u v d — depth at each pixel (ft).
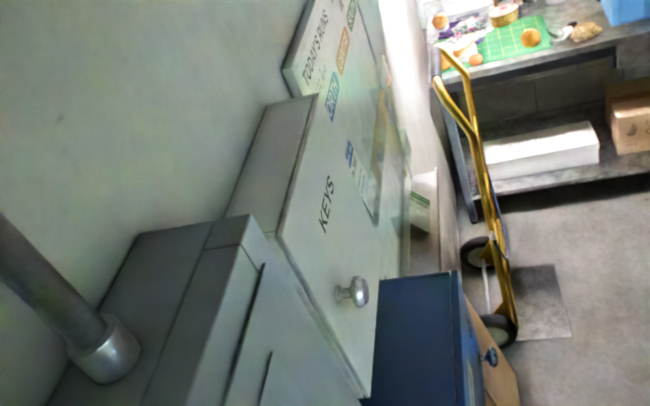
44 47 1.132
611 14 6.575
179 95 1.593
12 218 0.992
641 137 7.821
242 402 1.020
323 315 1.770
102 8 1.329
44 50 1.131
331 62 3.048
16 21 1.074
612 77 8.782
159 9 1.567
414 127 6.061
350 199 2.275
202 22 1.799
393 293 2.813
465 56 7.115
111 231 1.230
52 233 1.072
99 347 0.927
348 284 2.057
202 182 1.634
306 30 2.666
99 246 1.187
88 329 0.919
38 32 1.123
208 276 1.101
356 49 3.706
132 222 1.304
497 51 7.116
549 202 8.664
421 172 6.001
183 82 1.625
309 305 1.742
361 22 4.014
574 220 8.232
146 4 1.509
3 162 0.994
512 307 6.822
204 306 1.039
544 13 7.464
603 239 7.805
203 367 0.943
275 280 1.244
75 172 1.157
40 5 1.141
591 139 7.965
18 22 1.079
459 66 5.839
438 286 2.750
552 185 8.125
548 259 7.864
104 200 1.226
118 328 0.963
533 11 7.609
